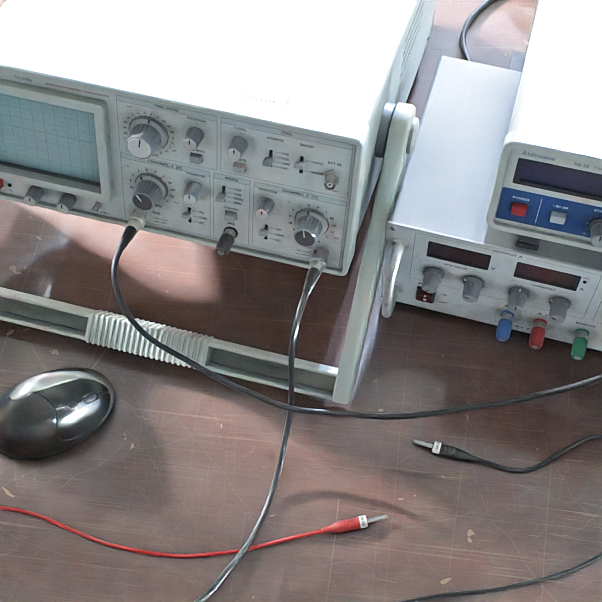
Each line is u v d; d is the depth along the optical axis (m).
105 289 1.058
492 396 0.999
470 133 0.974
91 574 0.922
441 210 0.934
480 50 1.203
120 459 0.972
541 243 0.917
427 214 0.932
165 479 0.963
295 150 0.852
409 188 0.945
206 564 0.925
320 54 0.910
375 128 0.905
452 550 0.929
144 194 0.898
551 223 0.849
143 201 0.903
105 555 0.930
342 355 0.968
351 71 0.895
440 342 1.026
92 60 0.883
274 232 0.918
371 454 0.972
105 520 0.945
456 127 0.977
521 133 0.800
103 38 0.906
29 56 0.876
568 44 0.874
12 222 1.098
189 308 1.047
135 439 0.982
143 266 1.071
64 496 0.956
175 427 0.987
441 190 0.944
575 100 0.829
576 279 0.924
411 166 0.957
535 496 0.952
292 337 0.872
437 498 0.952
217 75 0.879
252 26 0.934
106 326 1.003
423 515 0.944
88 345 1.029
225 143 0.866
